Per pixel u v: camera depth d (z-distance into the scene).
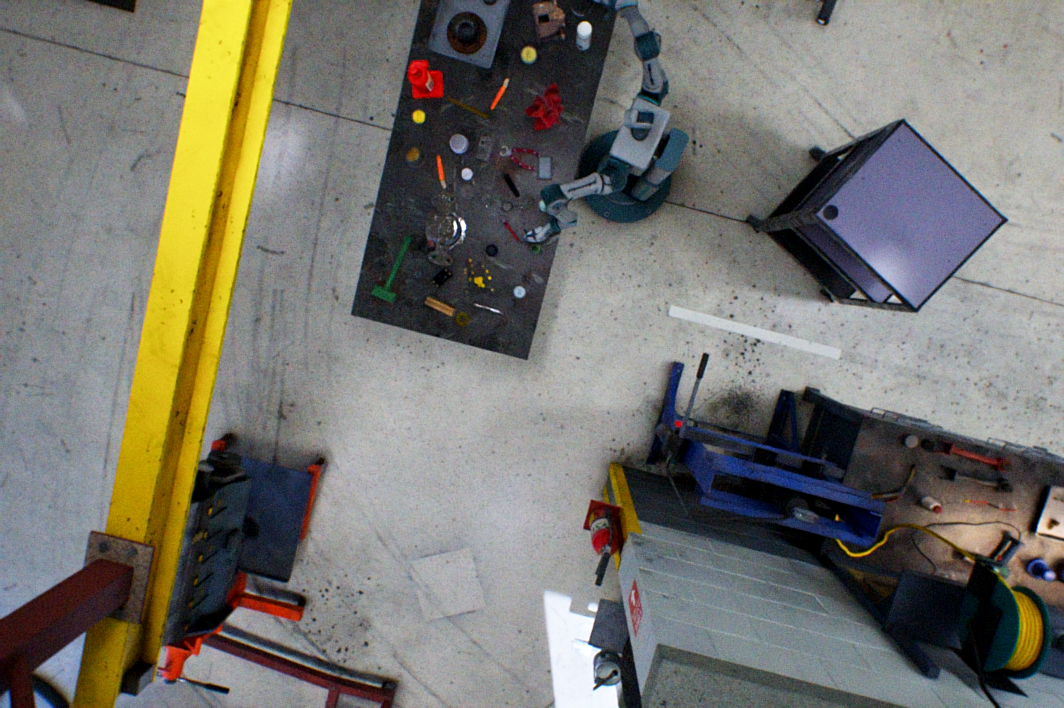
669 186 4.226
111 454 4.562
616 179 3.047
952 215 3.232
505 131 3.419
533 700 4.706
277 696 4.745
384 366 4.449
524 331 3.538
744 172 4.251
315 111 4.265
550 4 3.258
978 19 4.112
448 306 3.445
